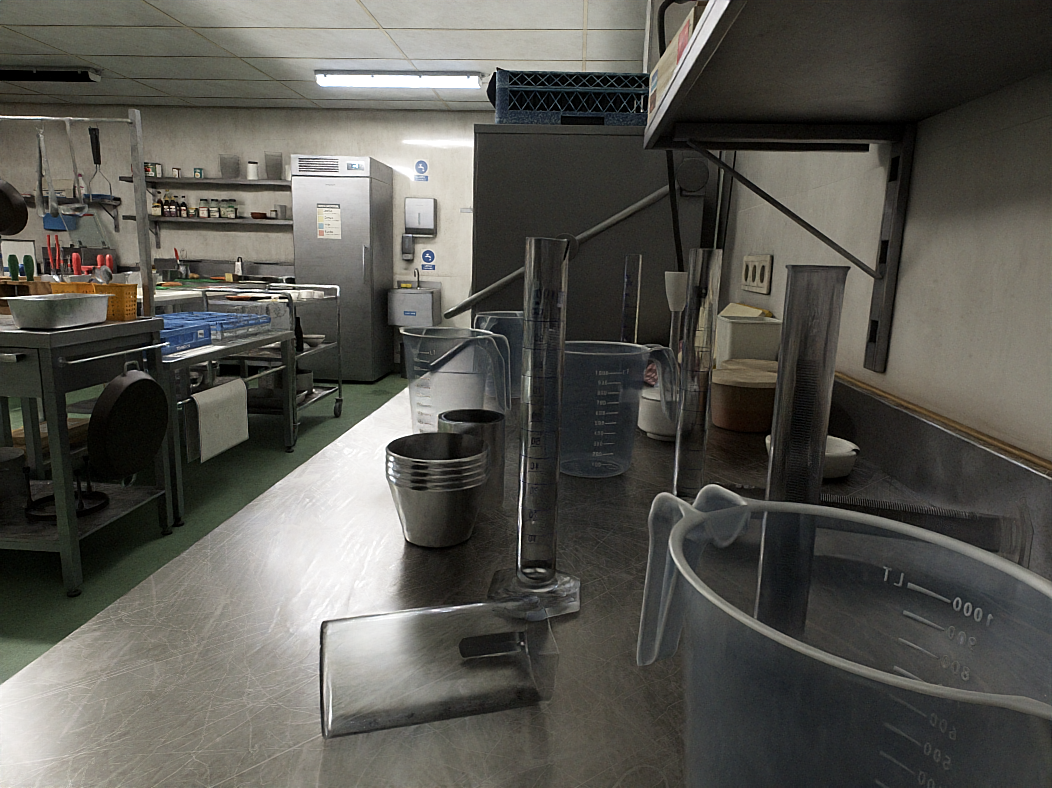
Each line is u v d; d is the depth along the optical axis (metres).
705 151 0.874
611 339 1.968
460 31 4.078
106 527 2.823
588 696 0.387
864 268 0.888
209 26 4.137
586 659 0.422
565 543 0.594
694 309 0.619
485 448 0.603
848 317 1.024
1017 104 0.649
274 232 6.601
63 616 2.138
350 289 5.906
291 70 5.069
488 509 0.665
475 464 0.561
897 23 0.502
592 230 1.882
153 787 0.313
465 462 0.554
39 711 0.362
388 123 6.324
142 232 2.536
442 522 0.564
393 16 3.859
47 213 6.675
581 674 0.407
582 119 1.894
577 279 1.945
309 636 0.439
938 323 0.771
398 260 6.552
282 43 4.423
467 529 0.585
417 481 0.549
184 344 3.004
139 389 2.391
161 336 2.826
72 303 2.202
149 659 0.410
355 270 5.872
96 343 2.310
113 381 2.304
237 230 6.627
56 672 0.395
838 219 1.081
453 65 4.801
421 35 4.173
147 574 2.426
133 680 0.390
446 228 6.458
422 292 6.207
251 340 3.407
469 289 6.548
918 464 0.755
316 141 6.408
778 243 1.400
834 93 0.707
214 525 2.873
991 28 0.508
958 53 0.568
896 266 0.871
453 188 6.384
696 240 1.915
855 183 1.021
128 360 2.523
